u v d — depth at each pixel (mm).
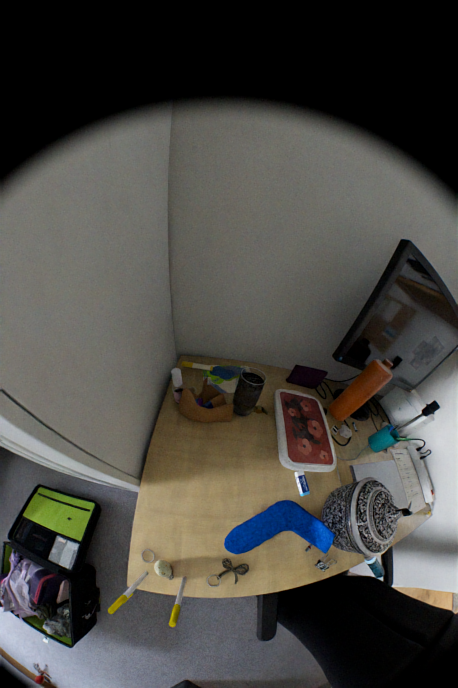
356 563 224
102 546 655
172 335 478
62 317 91
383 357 319
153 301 280
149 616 459
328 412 497
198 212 179
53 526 529
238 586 209
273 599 241
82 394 147
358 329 272
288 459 333
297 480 344
